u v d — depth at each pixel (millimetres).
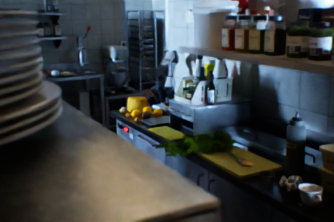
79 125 439
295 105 2540
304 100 2475
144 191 279
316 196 1728
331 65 1706
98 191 281
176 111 2836
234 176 2073
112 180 298
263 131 2678
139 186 287
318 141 2397
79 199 270
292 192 1898
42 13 5604
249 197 2061
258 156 2285
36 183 297
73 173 312
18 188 290
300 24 1927
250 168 2120
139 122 3084
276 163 2182
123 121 3224
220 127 2782
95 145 374
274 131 2694
